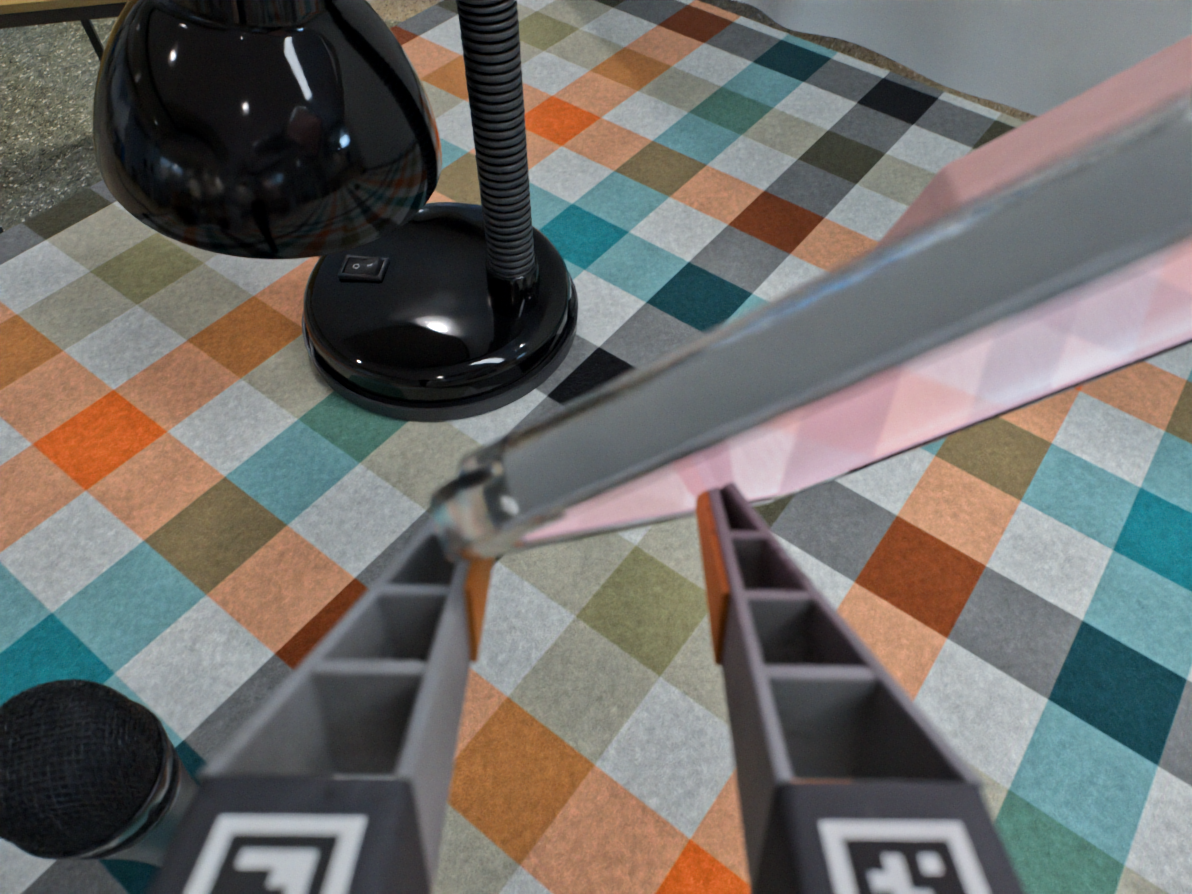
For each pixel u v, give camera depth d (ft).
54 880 1.191
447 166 2.224
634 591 1.491
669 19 2.735
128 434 1.666
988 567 1.541
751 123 2.387
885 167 2.279
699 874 1.220
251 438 1.669
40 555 1.500
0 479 1.594
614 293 1.950
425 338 1.669
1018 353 0.331
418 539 0.381
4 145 7.012
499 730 1.337
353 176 1.250
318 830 0.240
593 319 1.897
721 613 0.360
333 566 1.503
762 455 0.368
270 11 1.115
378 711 0.312
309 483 1.609
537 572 1.508
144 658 1.391
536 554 1.530
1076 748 1.346
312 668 0.302
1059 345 0.353
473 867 1.217
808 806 0.252
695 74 2.537
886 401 0.335
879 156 2.309
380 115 1.257
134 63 1.153
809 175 2.247
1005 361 0.342
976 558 1.552
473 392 1.673
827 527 1.583
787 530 1.576
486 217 1.600
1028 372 0.419
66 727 0.744
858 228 2.119
